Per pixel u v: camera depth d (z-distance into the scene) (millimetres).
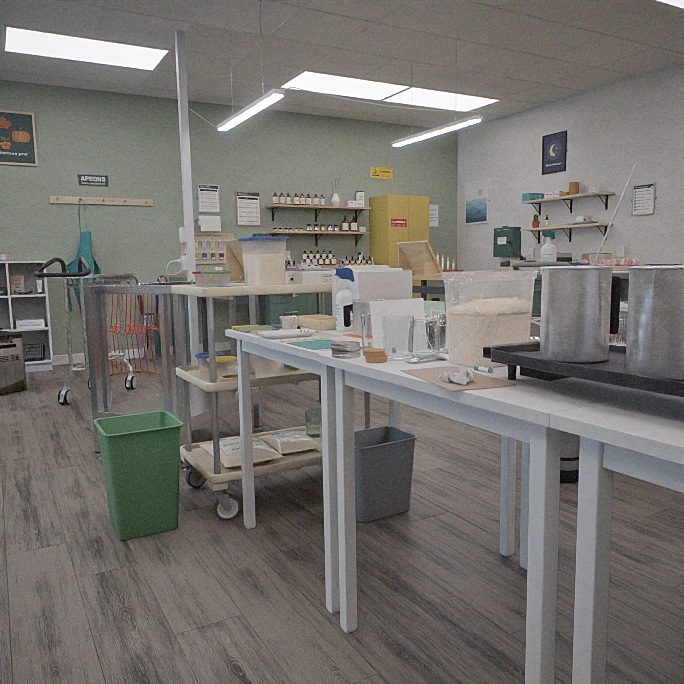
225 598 1817
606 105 6451
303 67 5653
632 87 6181
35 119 6000
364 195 7872
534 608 1024
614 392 1059
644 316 900
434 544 2140
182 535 2249
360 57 5409
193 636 1633
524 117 7431
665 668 1470
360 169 7806
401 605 1762
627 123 6259
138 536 2232
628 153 6275
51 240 6177
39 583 1924
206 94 6476
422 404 1265
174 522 2291
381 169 7950
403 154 8095
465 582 1882
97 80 5928
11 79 5847
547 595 1012
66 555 2109
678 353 877
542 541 997
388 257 7629
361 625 1668
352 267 2897
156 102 6529
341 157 7658
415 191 8246
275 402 4403
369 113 7431
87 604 1798
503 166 7793
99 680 1465
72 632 1661
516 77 6084
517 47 5230
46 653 1572
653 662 1493
